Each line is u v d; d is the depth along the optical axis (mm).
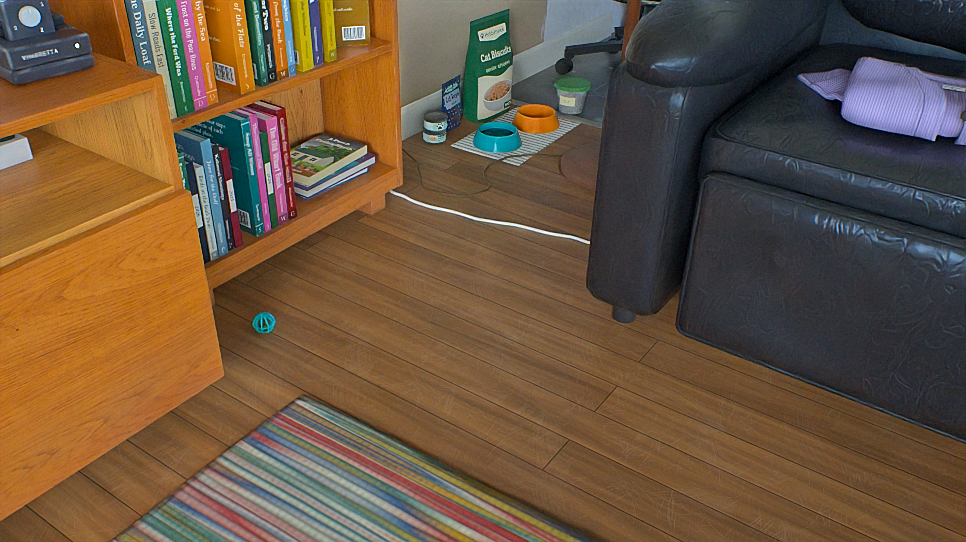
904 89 1289
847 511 1286
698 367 1569
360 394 1486
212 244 1641
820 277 1312
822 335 1356
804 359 1390
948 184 1219
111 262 1180
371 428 1407
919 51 1794
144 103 1196
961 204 1197
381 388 1500
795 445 1402
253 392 1485
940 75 1490
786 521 1267
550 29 2899
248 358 1564
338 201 1886
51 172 1273
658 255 1515
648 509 1280
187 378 1372
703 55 1332
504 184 2183
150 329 1276
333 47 1737
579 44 3080
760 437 1416
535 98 2696
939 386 1274
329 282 1782
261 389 1492
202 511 1253
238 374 1525
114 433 1286
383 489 1295
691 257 1439
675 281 1602
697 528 1252
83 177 1262
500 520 1249
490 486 1312
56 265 1112
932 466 1370
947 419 1294
